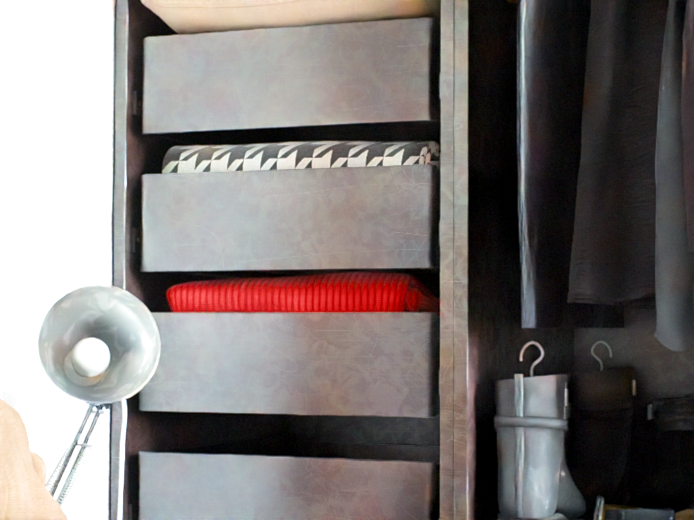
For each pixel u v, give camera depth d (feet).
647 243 6.523
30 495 4.982
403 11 6.939
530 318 6.569
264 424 8.658
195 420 7.897
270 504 6.977
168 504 7.159
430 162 7.098
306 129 7.482
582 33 7.291
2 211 6.487
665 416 7.783
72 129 6.998
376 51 6.894
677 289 6.317
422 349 6.755
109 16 7.311
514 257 7.342
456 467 6.642
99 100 7.217
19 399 6.583
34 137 6.715
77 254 7.023
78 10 7.058
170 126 7.245
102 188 7.231
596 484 7.587
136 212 7.371
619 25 6.602
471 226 6.724
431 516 6.731
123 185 7.282
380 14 6.937
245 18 7.122
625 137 6.645
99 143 7.212
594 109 6.577
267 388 7.008
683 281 6.305
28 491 4.970
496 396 6.729
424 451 8.532
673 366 8.200
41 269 6.751
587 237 6.501
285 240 7.010
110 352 6.105
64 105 6.939
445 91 6.736
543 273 6.740
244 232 7.084
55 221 6.859
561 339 8.148
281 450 8.661
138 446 7.357
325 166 7.047
